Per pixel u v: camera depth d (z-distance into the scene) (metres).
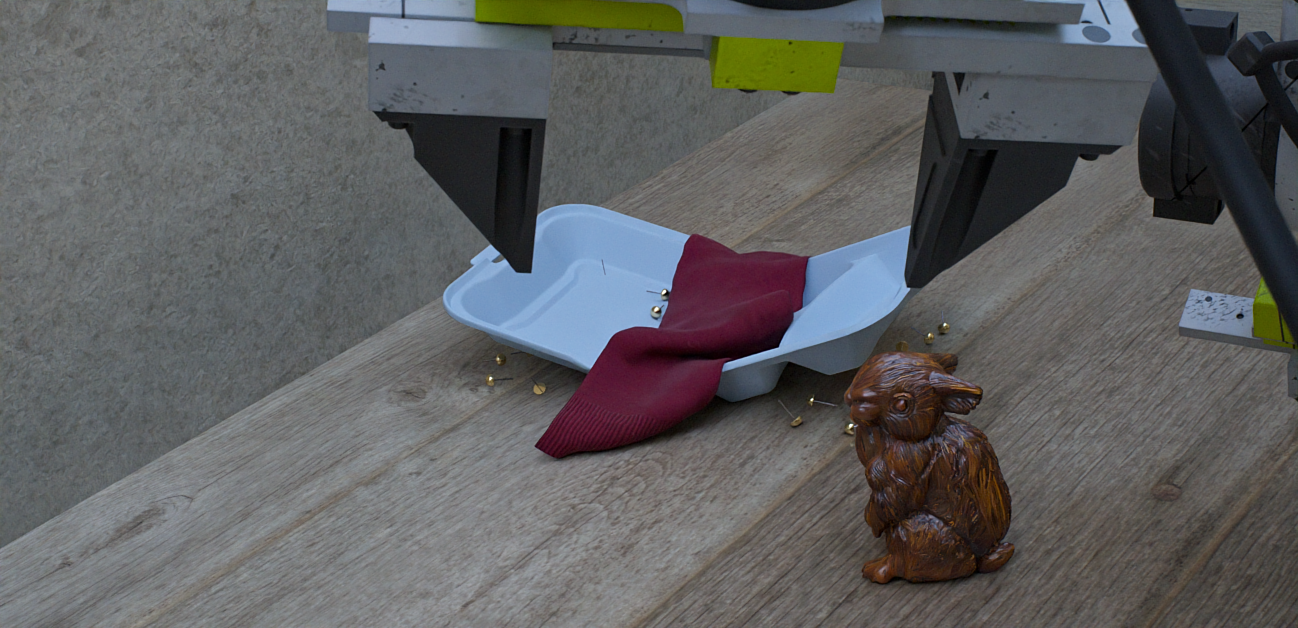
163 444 1.142
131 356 1.112
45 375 1.067
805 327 0.993
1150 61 0.456
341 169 1.216
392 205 1.258
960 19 0.457
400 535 0.902
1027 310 1.050
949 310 1.059
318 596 0.861
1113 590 0.804
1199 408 0.934
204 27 1.111
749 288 1.060
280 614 0.851
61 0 1.032
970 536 0.811
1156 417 0.931
